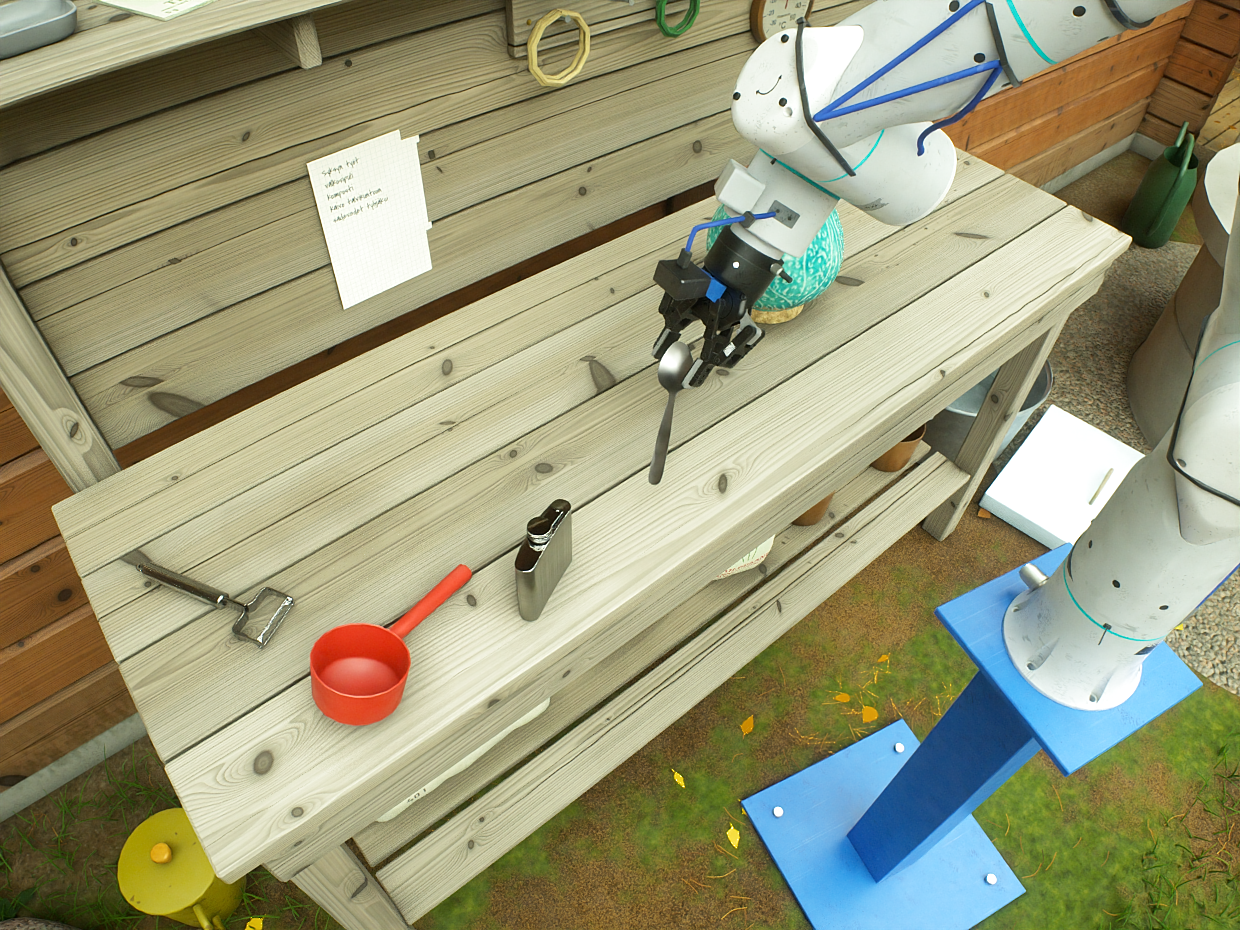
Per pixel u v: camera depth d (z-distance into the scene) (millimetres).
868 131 627
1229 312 626
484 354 1095
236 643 807
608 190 1253
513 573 868
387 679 780
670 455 981
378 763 731
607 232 1588
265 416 1015
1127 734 822
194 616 828
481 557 881
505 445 995
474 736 827
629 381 1063
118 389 926
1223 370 603
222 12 608
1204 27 2866
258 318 995
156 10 601
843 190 713
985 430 1678
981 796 1140
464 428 1005
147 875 1252
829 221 1041
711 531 908
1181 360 2043
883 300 1187
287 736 745
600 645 892
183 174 827
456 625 826
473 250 1155
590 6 1000
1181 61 2995
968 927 1375
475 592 852
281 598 842
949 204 1385
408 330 1416
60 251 789
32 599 1229
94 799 1481
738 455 982
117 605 831
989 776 1025
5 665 1265
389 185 1000
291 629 819
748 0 1187
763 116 642
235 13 614
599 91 1121
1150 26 2703
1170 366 2092
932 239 1298
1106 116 2936
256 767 724
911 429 1149
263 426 1004
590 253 1251
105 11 614
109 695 1464
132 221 821
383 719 759
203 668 787
